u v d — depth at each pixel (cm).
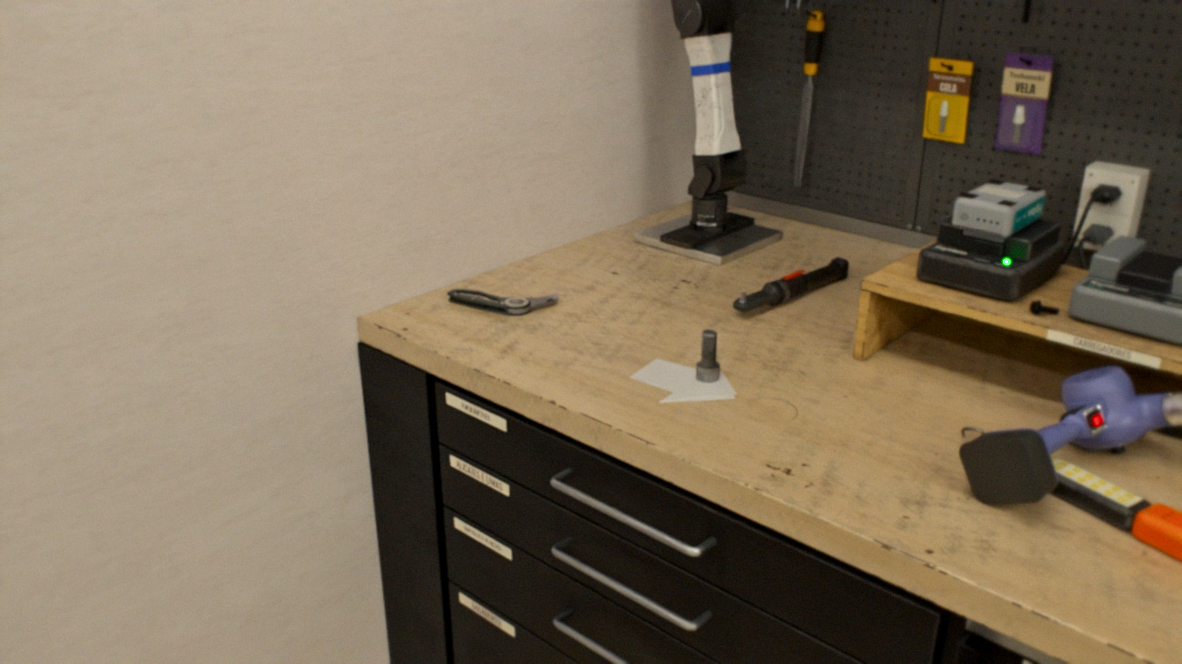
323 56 136.6
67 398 123.3
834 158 184.4
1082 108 153.6
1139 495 107.0
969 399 127.0
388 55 144.2
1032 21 154.7
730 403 126.4
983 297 127.3
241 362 139.9
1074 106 154.3
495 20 157.0
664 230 184.4
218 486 142.5
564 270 170.2
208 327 134.8
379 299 154.8
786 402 126.6
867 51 174.1
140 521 135.0
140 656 140.6
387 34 143.2
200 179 128.4
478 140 161.0
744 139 196.4
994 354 139.1
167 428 134.3
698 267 171.1
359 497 162.6
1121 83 149.0
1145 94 147.3
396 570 166.3
